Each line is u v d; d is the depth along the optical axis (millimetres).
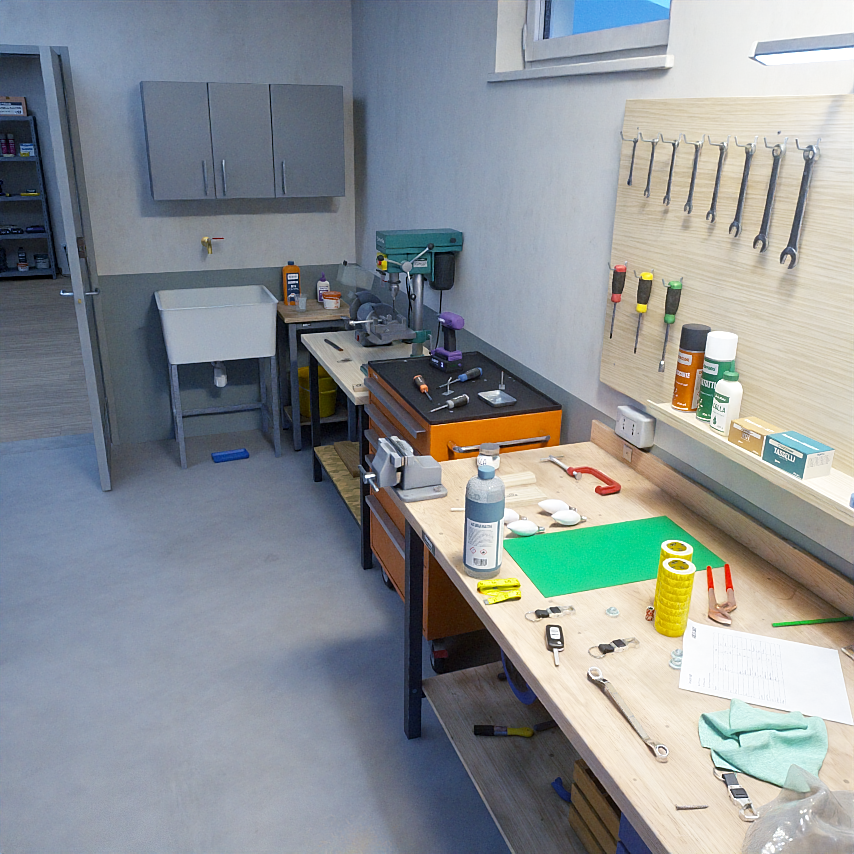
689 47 1889
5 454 4578
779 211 1644
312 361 4049
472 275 3233
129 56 4077
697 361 1831
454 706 2378
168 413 4773
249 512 3951
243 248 4599
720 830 1121
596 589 1696
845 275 1510
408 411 2653
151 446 4718
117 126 4166
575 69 2321
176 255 4485
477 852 2135
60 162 3560
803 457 1520
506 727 2275
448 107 3269
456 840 2170
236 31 4206
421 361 3089
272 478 4325
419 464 2090
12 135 8998
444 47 3238
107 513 3920
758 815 1137
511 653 1521
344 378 3368
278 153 4174
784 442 1564
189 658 2883
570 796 2046
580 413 2552
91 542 3653
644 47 2208
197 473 4372
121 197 4288
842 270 1515
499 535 1701
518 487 2161
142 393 4680
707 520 1996
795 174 1594
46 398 5486
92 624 3066
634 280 2144
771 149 1645
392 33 3794
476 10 2927
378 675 2810
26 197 9032
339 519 3895
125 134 4192
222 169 4107
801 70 1592
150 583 3341
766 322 1713
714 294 1856
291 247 4691
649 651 1500
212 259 4560
